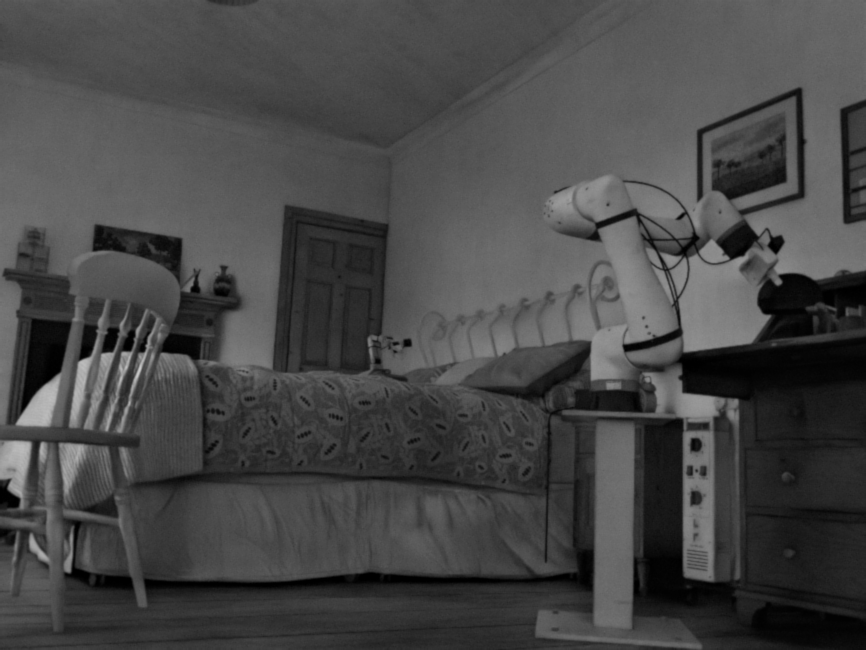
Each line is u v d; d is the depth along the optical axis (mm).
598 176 4247
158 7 4464
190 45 4855
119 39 4823
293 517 3092
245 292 5763
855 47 3070
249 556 2974
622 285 2344
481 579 3451
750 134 3433
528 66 4861
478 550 3392
